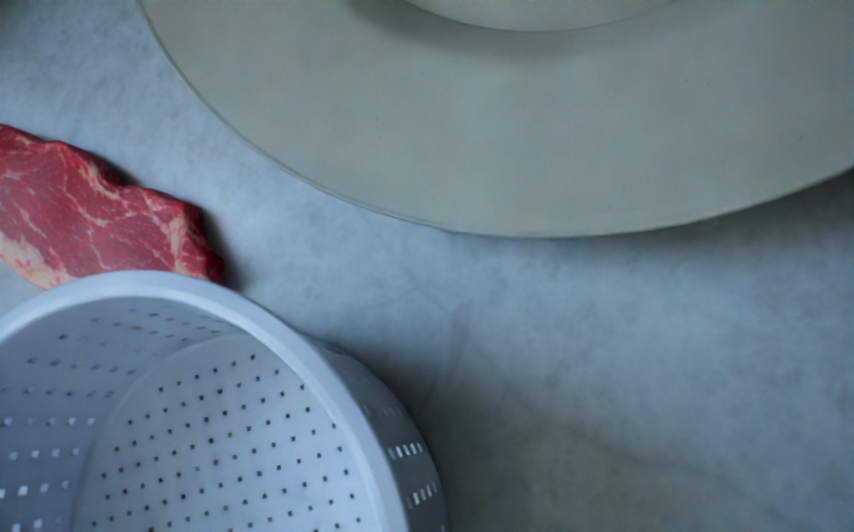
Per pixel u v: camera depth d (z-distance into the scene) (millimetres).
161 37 211
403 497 152
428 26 199
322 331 207
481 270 195
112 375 206
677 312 179
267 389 204
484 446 189
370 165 186
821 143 155
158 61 237
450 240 199
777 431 169
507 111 180
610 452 179
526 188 173
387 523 135
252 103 199
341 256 208
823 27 161
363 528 190
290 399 201
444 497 186
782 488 167
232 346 209
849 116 154
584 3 190
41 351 180
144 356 207
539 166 174
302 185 215
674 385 177
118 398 216
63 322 172
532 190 173
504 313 192
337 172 188
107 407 215
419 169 182
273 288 213
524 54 186
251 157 222
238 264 218
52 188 229
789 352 170
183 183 228
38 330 171
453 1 202
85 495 217
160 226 216
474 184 177
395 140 186
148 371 215
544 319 188
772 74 162
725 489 170
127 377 212
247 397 205
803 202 174
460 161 180
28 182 234
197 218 220
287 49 201
